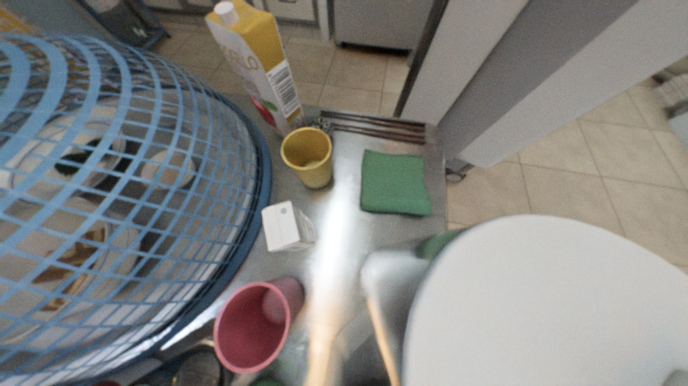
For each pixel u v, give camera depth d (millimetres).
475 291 57
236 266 257
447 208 774
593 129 942
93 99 167
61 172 308
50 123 343
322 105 1014
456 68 347
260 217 284
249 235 267
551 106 333
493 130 423
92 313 149
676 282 58
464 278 59
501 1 252
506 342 51
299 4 1075
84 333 231
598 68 267
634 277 58
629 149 892
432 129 366
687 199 788
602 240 64
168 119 368
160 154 305
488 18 272
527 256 61
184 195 306
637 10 213
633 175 835
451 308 56
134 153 340
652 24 217
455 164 712
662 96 1007
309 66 1148
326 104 1017
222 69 1138
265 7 1123
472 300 56
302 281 257
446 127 458
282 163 335
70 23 821
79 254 236
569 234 65
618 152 885
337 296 250
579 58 266
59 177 313
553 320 52
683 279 59
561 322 52
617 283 57
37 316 207
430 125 370
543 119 357
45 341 228
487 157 500
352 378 216
